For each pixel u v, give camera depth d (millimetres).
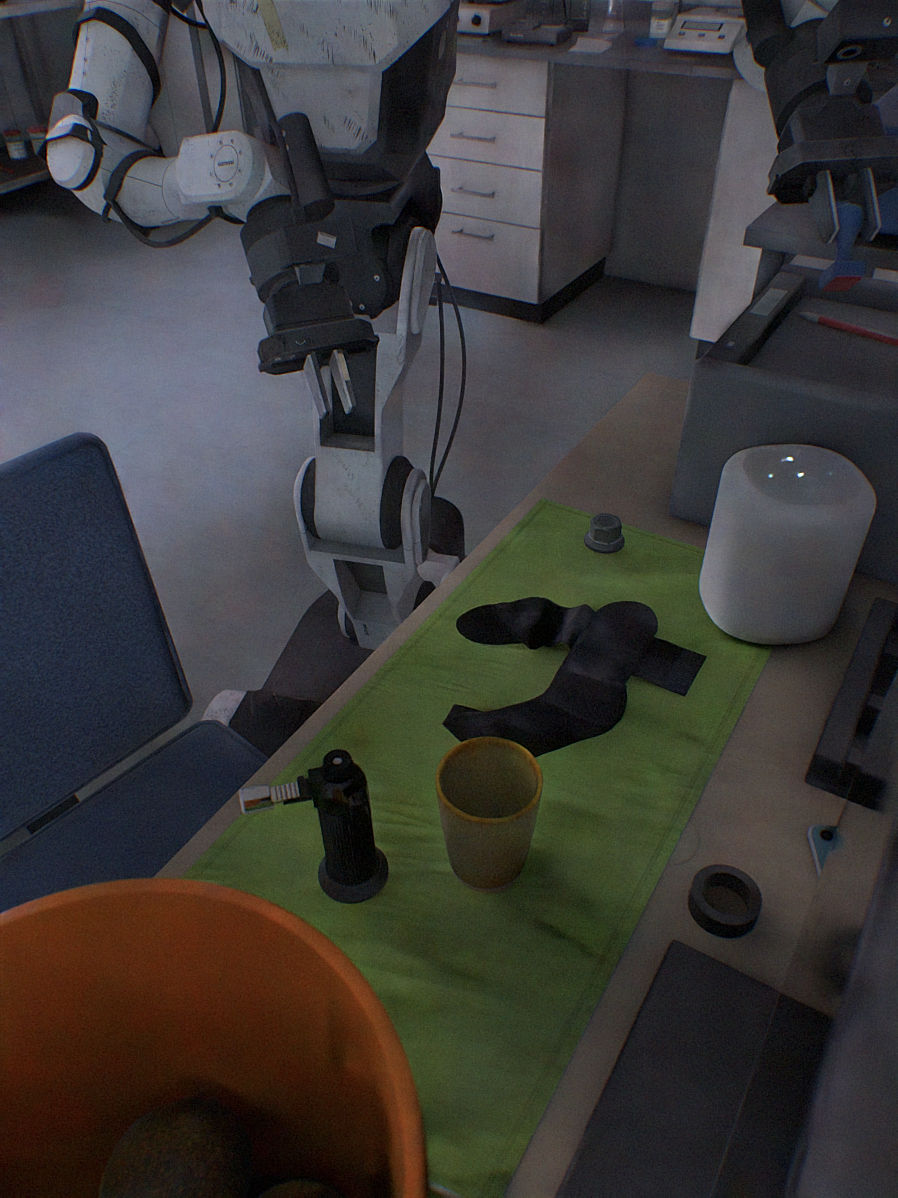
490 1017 649
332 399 1325
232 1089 513
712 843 760
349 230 836
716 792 801
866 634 894
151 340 3328
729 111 2595
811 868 740
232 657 2020
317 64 994
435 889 728
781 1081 317
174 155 4640
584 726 856
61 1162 493
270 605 2157
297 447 2722
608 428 1299
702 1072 608
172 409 2917
